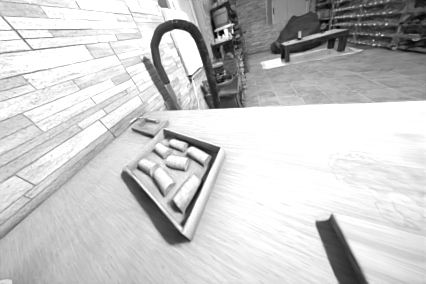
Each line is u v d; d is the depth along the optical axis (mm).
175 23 429
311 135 186
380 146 146
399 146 140
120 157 297
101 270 132
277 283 93
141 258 129
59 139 296
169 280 111
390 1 1579
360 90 1205
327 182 133
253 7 3550
